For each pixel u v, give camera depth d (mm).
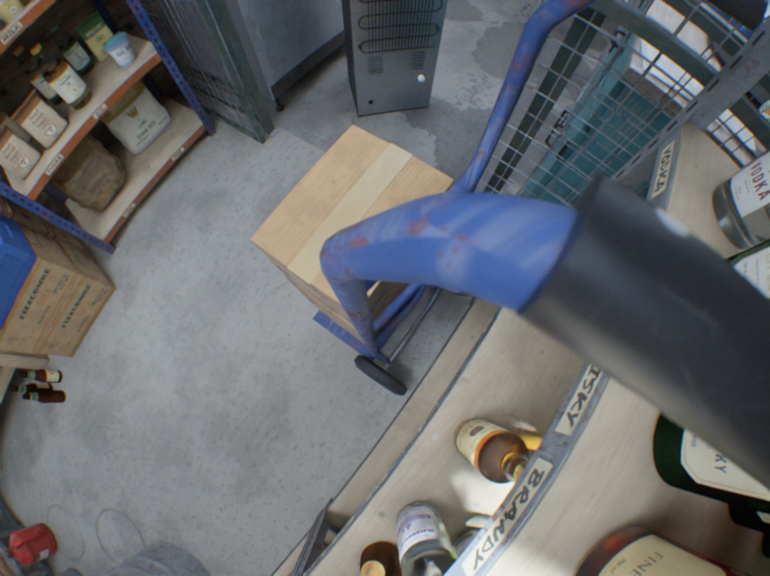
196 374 1130
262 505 1015
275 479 1042
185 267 1235
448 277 72
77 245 1180
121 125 1095
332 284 198
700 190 235
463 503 556
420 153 1366
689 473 140
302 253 519
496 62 1539
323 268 173
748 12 96
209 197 1314
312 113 1425
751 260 156
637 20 247
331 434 1087
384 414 1106
